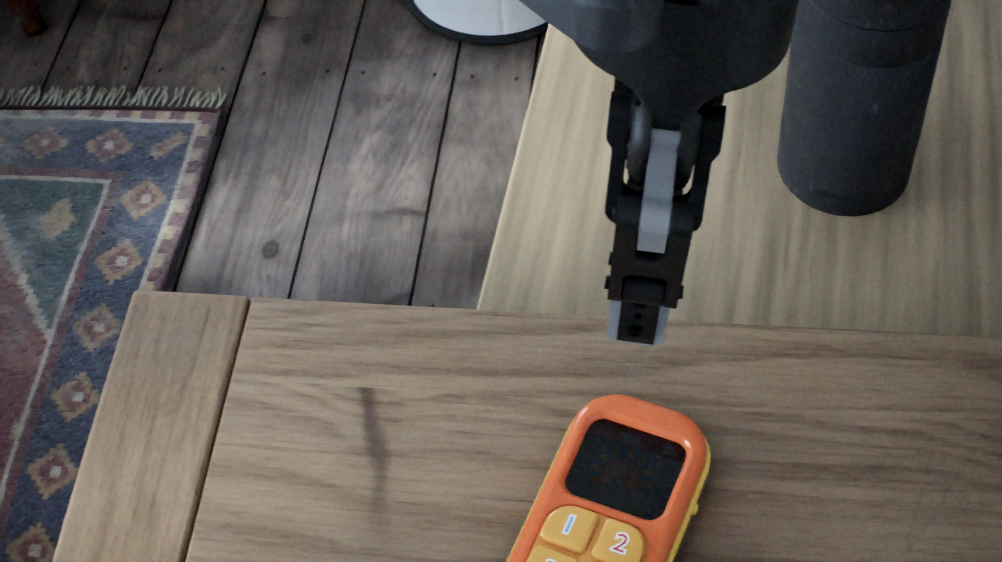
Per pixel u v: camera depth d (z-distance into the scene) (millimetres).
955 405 697
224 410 731
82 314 1696
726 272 858
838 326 827
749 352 727
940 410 696
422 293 1682
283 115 1876
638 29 355
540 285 863
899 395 703
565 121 942
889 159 832
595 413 682
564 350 737
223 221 1774
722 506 675
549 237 884
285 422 724
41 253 1760
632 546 634
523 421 713
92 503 702
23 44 2014
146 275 1724
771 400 708
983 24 969
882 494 671
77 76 1960
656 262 435
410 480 698
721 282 853
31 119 1908
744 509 673
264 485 702
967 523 657
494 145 1813
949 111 922
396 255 1719
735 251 866
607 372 727
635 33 356
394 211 1761
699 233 877
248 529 688
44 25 2023
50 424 1603
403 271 1704
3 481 1560
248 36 1976
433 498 691
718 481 684
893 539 656
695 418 706
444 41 1935
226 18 2003
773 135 920
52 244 1767
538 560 634
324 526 686
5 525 1526
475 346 743
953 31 967
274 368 744
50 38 2016
